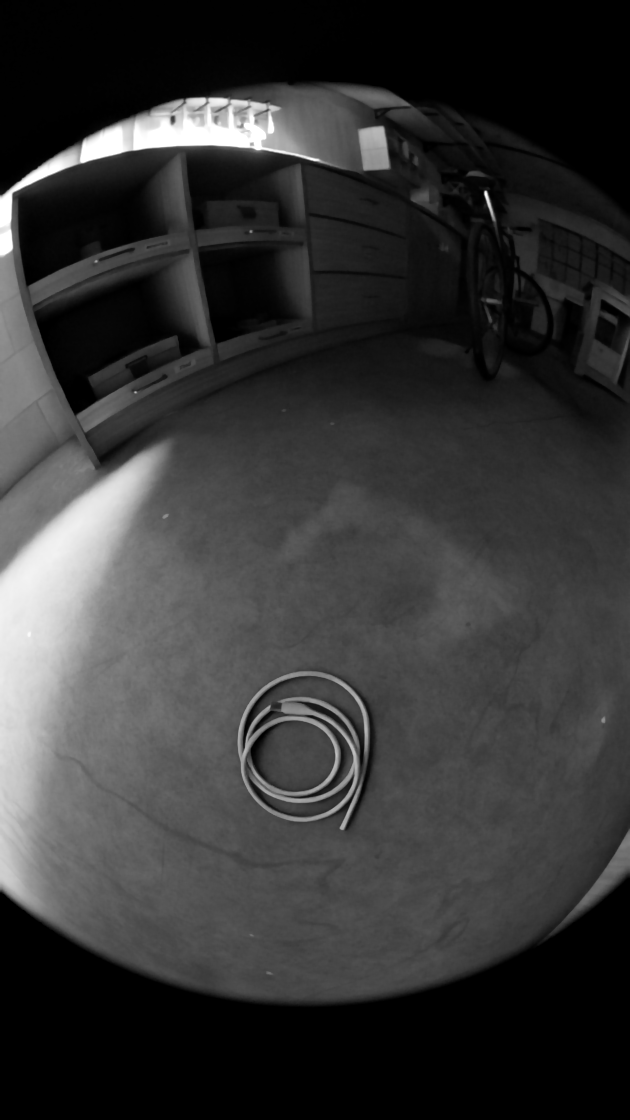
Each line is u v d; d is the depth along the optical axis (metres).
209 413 0.731
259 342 0.787
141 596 0.385
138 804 0.203
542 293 0.766
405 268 0.986
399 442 0.579
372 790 0.222
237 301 1.002
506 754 0.218
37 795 0.165
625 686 0.210
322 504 0.474
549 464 0.532
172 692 0.299
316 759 0.250
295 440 0.600
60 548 0.461
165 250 0.384
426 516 0.445
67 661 0.316
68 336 0.585
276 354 0.925
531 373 1.037
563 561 0.367
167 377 0.618
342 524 0.445
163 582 0.399
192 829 0.192
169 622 0.359
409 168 0.572
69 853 0.115
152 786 0.222
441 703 0.274
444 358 1.018
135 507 0.510
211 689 0.303
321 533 0.437
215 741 0.264
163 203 0.306
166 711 0.284
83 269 0.279
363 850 0.176
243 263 0.812
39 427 0.695
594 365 1.178
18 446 0.653
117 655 0.327
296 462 0.550
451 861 0.145
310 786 0.231
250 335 0.747
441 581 0.371
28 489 0.643
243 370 0.871
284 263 0.727
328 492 0.491
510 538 0.406
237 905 0.123
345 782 0.227
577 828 0.105
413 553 0.403
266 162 0.290
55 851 0.105
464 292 1.876
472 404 0.712
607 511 0.429
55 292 0.268
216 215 0.399
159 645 0.338
